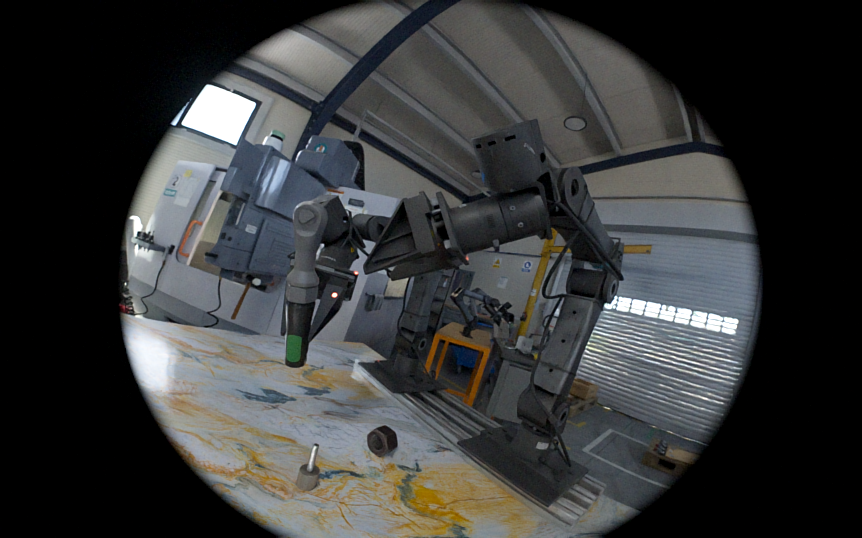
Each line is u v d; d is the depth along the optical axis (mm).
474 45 3276
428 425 569
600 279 478
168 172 3397
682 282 3670
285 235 1606
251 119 3982
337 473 365
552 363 474
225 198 2895
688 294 3587
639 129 4191
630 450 2499
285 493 295
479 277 6443
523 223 291
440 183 6603
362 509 310
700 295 3468
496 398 1832
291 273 338
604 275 479
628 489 1733
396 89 4197
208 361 566
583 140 4789
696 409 3141
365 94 4433
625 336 4056
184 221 2065
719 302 3272
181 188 2133
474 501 377
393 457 443
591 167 5067
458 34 3132
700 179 3743
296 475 334
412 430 552
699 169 3767
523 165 259
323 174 1734
